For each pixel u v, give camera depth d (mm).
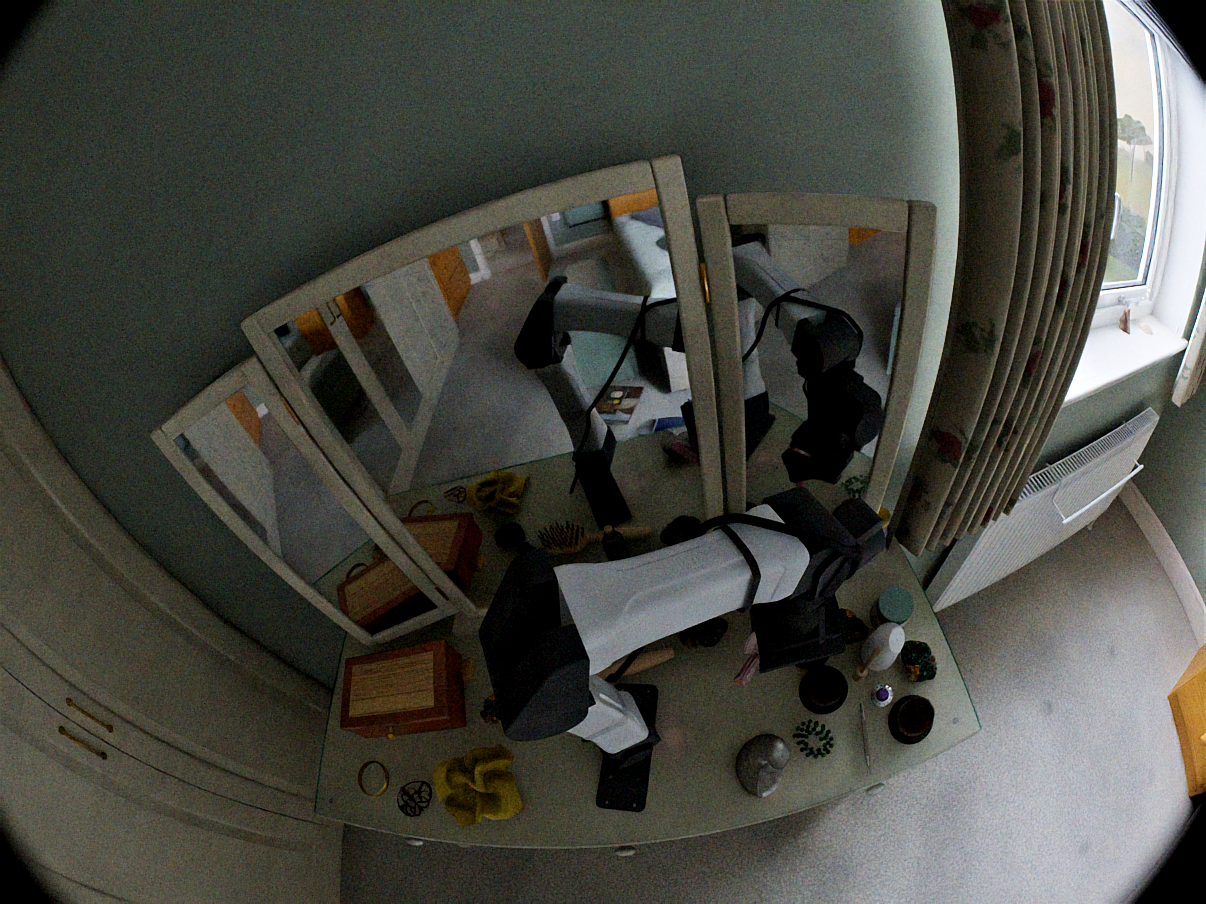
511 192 382
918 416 605
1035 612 948
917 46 253
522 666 254
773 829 850
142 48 158
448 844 986
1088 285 293
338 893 810
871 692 494
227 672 875
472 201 384
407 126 325
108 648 514
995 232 291
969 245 330
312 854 811
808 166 368
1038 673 802
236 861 542
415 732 614
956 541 849
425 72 292
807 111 328
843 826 782
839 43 272
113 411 472
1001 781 636
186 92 227
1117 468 698
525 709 245
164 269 356
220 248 362
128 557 662
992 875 422
